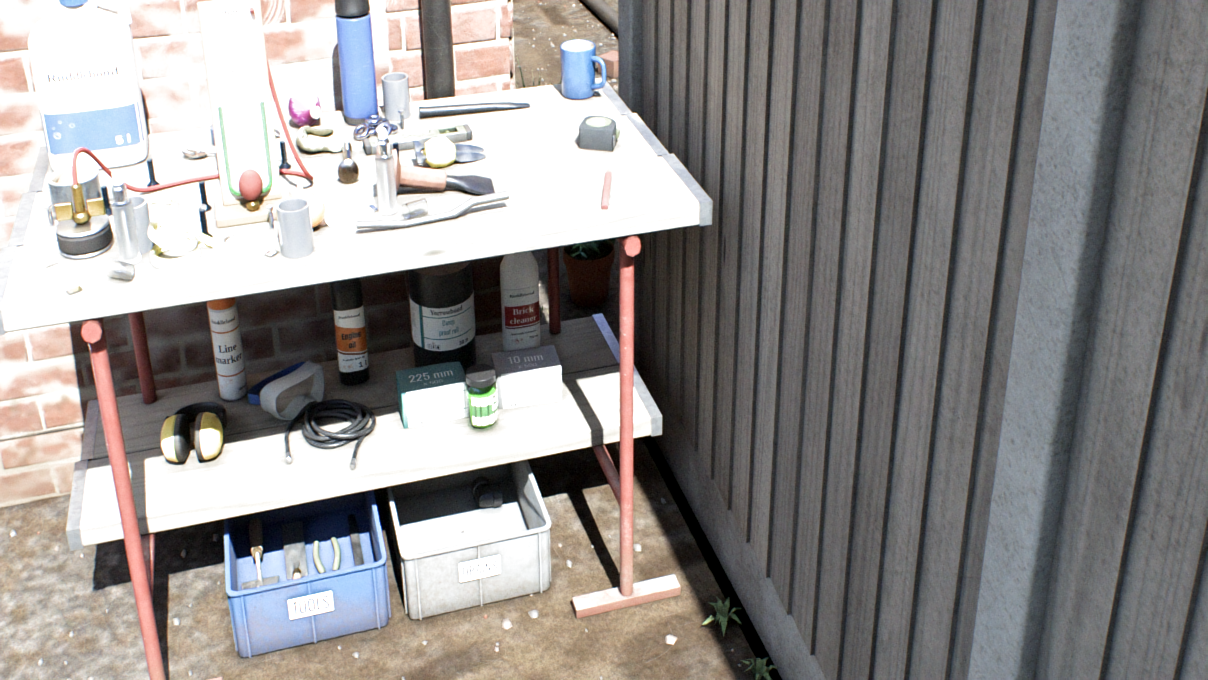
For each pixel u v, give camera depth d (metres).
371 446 2.702
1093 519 1.446
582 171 2.480
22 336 2.874
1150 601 1.364
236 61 2.240
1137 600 1.388
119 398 2.876
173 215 2.342
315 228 2.285
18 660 2.582
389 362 2.987
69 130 2.478
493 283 3.159
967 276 1.652
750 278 2.406
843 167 1.959
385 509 2.977
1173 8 1.230
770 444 2.395
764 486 2.457
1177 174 1.245
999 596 1.618
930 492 1.821
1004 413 1.558
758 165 2.299
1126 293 1.346
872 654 2.065
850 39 1.889
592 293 3.751
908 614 1.916
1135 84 1.300
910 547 1.888
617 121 2.700
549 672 2.528
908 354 1.837
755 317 2.395
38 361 2.908
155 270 2.158
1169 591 1.329
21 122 2.703
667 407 3.056
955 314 1.696
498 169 2.496
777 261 2.263
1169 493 1.315
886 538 1.977
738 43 2.329
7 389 2.909
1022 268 1.524
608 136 2.549
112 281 2.127
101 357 2.160
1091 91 1.326
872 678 2.085
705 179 2.602
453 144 2.506
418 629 2.637
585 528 2.905
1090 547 1.457
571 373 2.940
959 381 1.700
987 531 1.671
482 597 2.684
